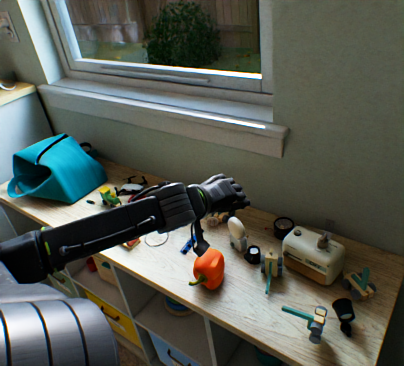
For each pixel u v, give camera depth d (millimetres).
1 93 1412
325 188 891
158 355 1249
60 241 485
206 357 991
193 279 861
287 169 932
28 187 1251
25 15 1289
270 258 805
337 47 701
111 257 959
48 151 1248
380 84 689
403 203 788
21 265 457
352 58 695
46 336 188
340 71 721
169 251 951
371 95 710
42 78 1432
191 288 839
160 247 968
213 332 847
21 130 1474
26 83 1490
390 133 726
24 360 172
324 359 663
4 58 1534
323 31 701
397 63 653
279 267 825
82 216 1131
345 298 703
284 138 887
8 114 1415
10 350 171
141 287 1123
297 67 771
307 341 696
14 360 169
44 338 185
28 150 1257
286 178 949
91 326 206
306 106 806
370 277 801
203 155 1098
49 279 1637
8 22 1355
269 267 808
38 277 466
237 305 784
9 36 1405
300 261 807
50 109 1525
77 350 190
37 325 190
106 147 1414
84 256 500
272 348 694
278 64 794
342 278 808
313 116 809
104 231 505
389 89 684
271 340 707
